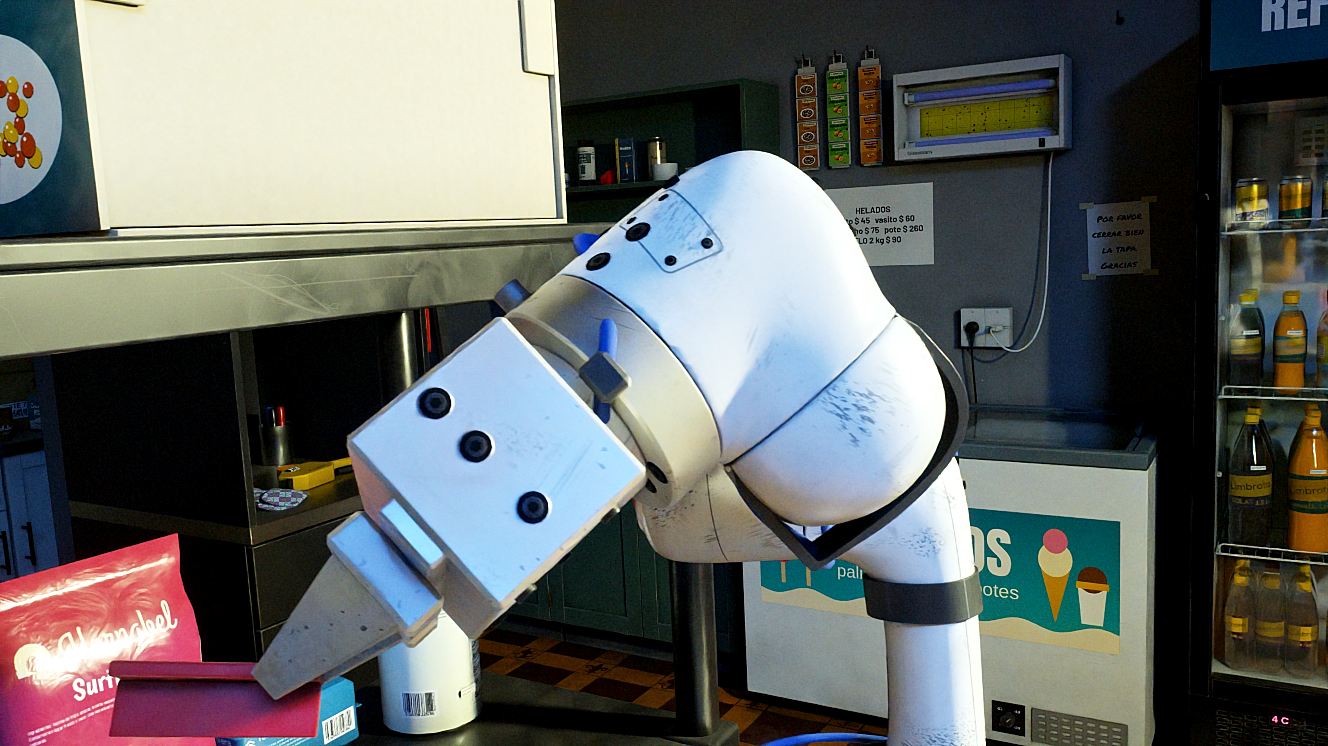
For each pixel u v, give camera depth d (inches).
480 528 9.64
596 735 36.33
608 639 146.15
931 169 132.77
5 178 19.80
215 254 18.64
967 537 21.42
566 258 27.55
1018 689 109.12
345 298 21.20
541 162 29.42
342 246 21.10
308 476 91.44
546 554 9.70
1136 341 123.30
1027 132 123.60
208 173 20.48
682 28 147.83
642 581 138.47
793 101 140.91
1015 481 106.40
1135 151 120.66
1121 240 122.59
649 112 151.79
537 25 28.80
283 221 22.01
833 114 136.90
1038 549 106.12
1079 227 124.81
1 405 134.33
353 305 21.38
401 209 24.89
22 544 130.00
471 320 174.80
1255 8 92.18
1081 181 124.01
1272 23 91.69
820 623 119.78
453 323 176.90
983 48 127.62
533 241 26.39
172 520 84.68
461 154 26.61
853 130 137.24
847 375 12.20
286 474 91.62
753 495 13.34
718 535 21.25
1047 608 106.45
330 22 22.94
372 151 24.07
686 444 11.86
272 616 81.78
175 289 17.99
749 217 12.37
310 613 10.34
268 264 19.60
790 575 120.89
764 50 142.04
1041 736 108.55
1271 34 91.83
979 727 21.15
